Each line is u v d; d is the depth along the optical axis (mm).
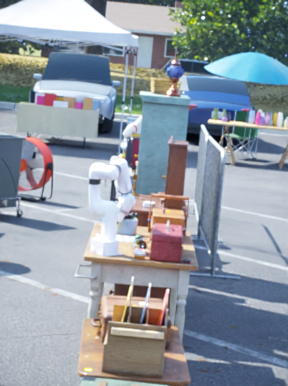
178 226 6085
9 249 9833
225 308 8210
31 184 13203
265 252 10918
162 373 4692
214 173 10020
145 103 7890
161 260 5785
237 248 11009
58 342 6820
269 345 7217
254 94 38184
